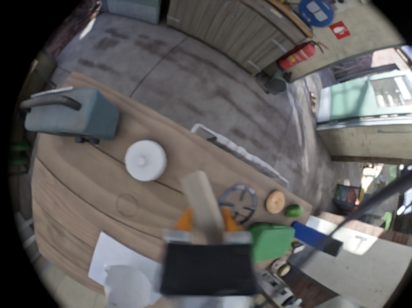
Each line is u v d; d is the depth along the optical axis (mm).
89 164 212
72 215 178
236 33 741
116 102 232
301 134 1630
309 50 669
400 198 2241
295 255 1720
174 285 57
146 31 715
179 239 100
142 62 784
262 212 435
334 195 2410
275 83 1212
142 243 276
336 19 295
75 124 102
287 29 530
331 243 316
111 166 242
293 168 1578
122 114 244
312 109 1718
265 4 391
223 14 573
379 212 2979
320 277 1127
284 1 348
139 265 260
